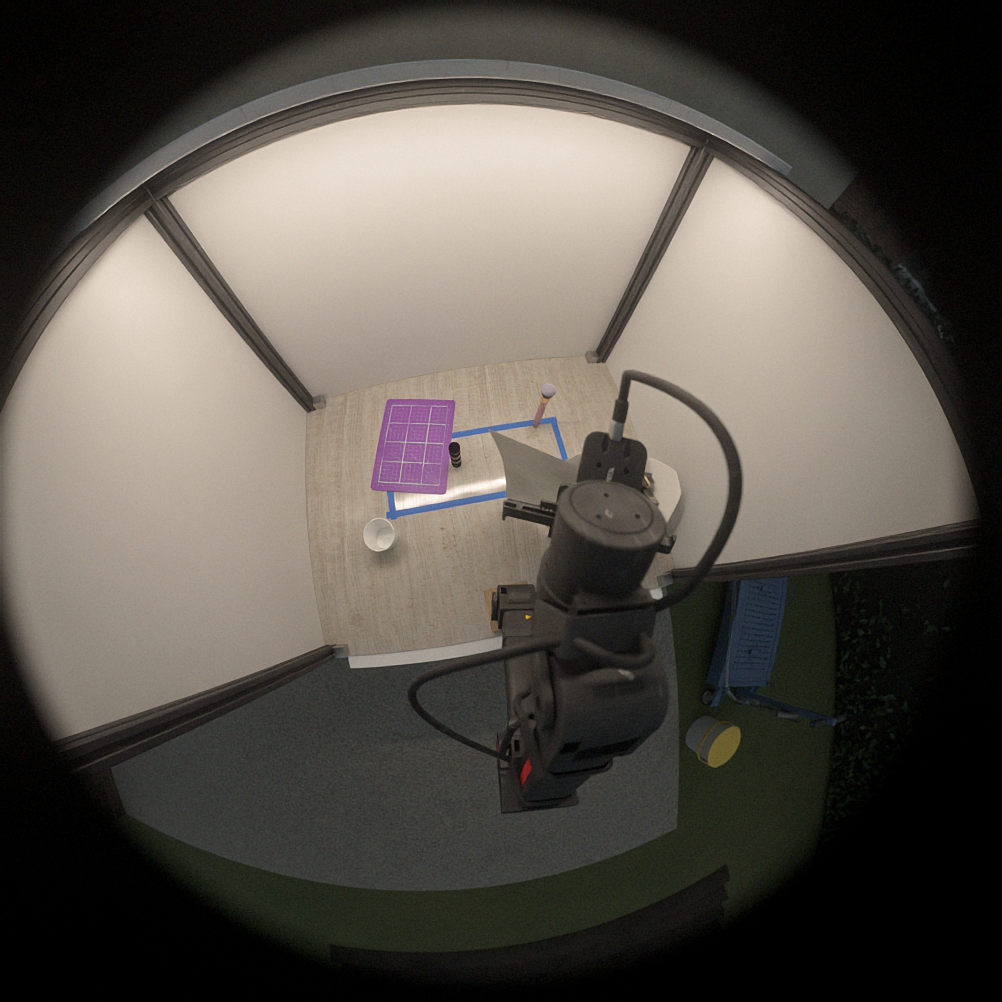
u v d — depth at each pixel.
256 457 0.473
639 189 0.294
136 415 0.192
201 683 0.219
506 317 0.612
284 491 0.568
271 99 0.067
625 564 0.134
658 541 0.133
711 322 0.376
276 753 1.091
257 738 1.104
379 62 0.112
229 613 0.319
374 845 0.946
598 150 0.234
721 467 0.453
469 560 0.646
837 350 0.174
